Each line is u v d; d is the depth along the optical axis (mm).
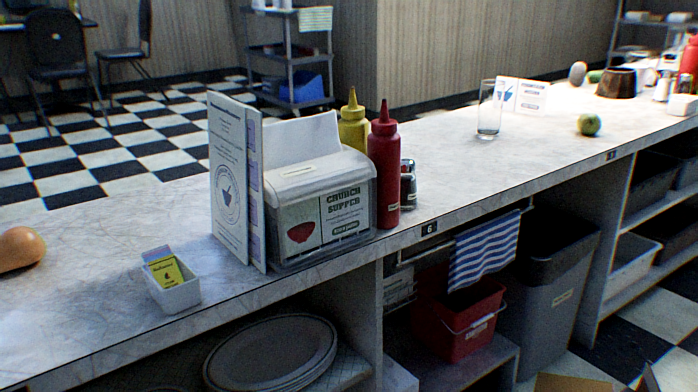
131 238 951
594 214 1611
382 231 955
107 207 1072
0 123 4347
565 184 1665
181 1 5333
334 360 1113
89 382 1073
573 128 1484
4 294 800
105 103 4896
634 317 1911
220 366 1045
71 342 696
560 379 1355
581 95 1815
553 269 1435
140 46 4978
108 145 3791
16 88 4752
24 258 843
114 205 1080
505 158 1281
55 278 837
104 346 688
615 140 1383
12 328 726
